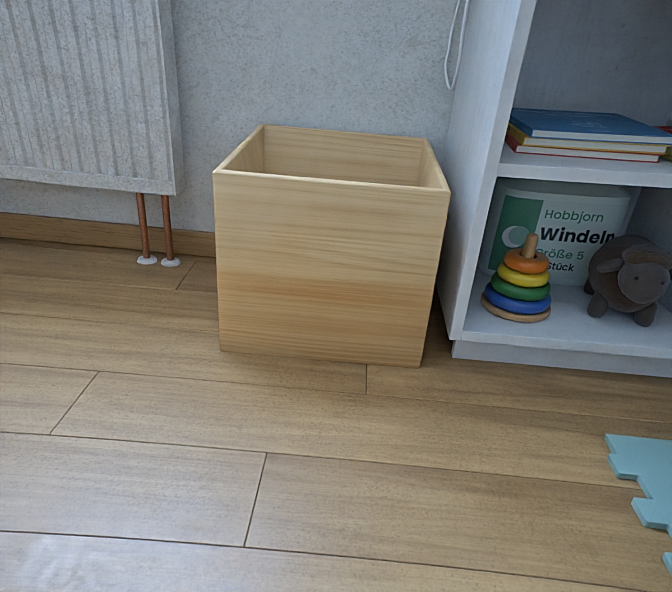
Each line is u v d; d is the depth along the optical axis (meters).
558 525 0.637
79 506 0.611
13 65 0.977
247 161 0.929
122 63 0.968
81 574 0.543
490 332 0.860
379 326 0.858
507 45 0.681
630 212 1.127
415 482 0.676
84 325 0.935
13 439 0.694
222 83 1.057
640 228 1.089
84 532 0.583
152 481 0.648
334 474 0.677
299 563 0.567
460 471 0.698
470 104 0.876
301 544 0.587
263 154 1.077
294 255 0.807
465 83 0.939
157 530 0.590
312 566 0.565
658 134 0.791
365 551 0.585
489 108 0.741
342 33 1.007
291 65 1.036
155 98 0.988
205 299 1.047
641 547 0.622
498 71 0.713
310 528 0.605
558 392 0.866
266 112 1.078
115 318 0.962
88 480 0.644
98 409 0.752
